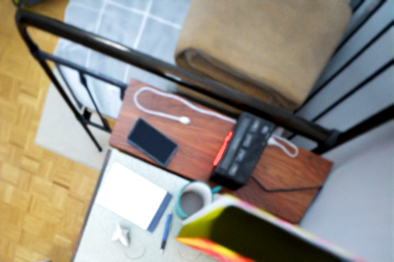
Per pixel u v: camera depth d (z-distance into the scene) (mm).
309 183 432
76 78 636
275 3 380
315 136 403
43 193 1253
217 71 441
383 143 342
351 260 166
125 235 469
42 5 1035
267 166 435
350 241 327
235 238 173
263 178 441
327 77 638
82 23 565
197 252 474
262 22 389
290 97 419
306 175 429
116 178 455
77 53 579
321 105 602
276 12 383
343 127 462
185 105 429
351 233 332
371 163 349
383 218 291
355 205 346
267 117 408
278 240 169
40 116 1157
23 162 1226
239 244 179
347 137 371
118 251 497
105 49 414
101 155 1158
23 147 1207
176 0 528
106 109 743
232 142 380
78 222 1265
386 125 350
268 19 387
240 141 378
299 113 734
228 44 397
